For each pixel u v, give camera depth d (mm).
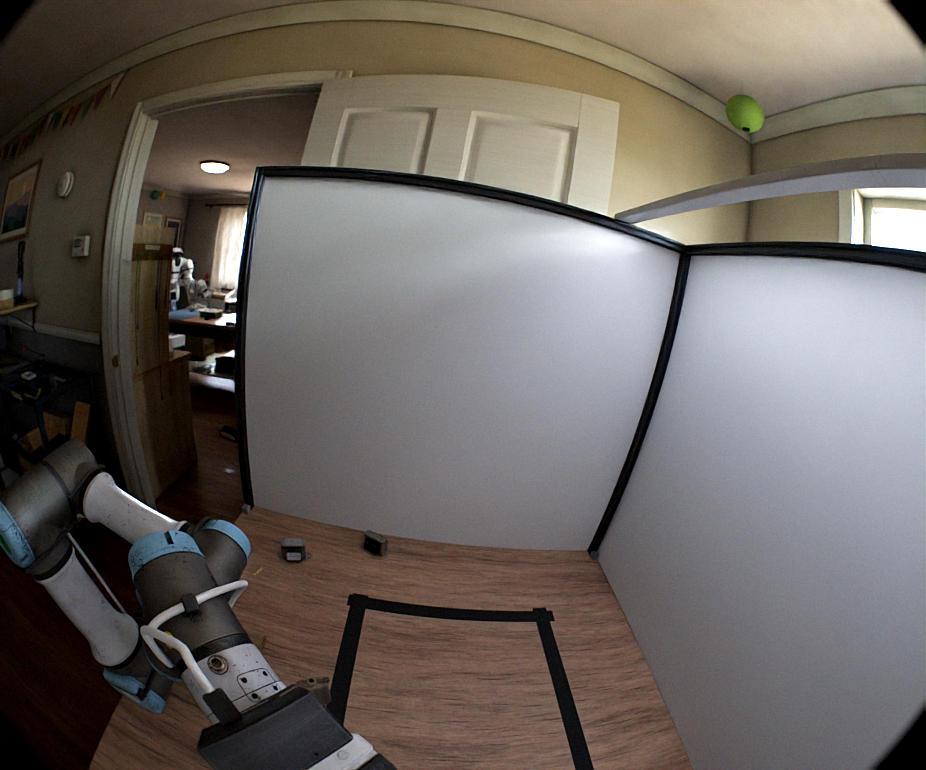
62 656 379
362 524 843
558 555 873
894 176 89
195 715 259
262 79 822
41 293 906
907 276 162
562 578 785
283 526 786
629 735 351
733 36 488
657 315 724
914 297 154
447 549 844
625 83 919
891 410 195
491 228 665
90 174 803
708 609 430
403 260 676
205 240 4683
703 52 645
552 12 722
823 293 321
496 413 771
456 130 834
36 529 134
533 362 743
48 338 979
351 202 638
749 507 423
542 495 837
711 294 598
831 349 307
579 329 727
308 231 649
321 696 369
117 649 174
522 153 830
